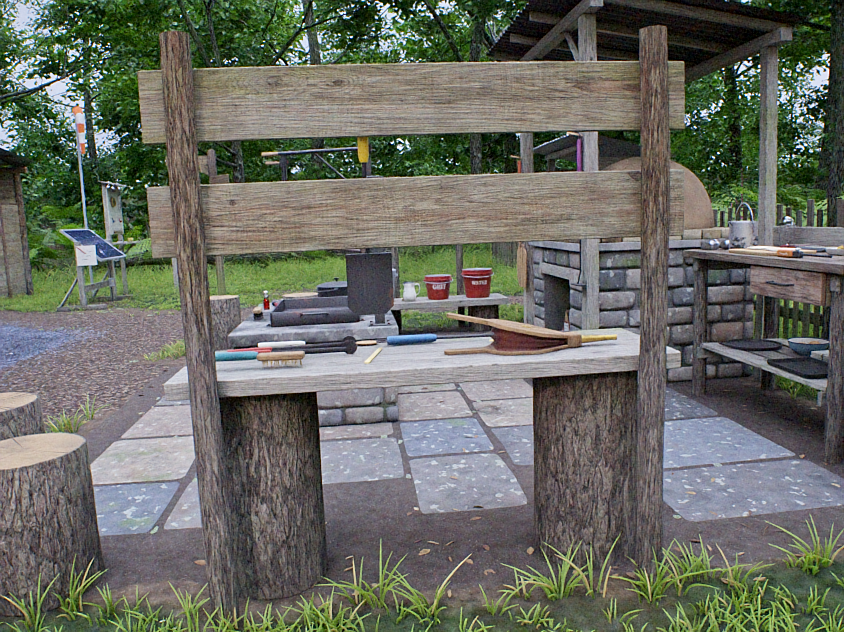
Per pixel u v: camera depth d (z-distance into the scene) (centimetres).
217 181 829.2
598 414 185.8
